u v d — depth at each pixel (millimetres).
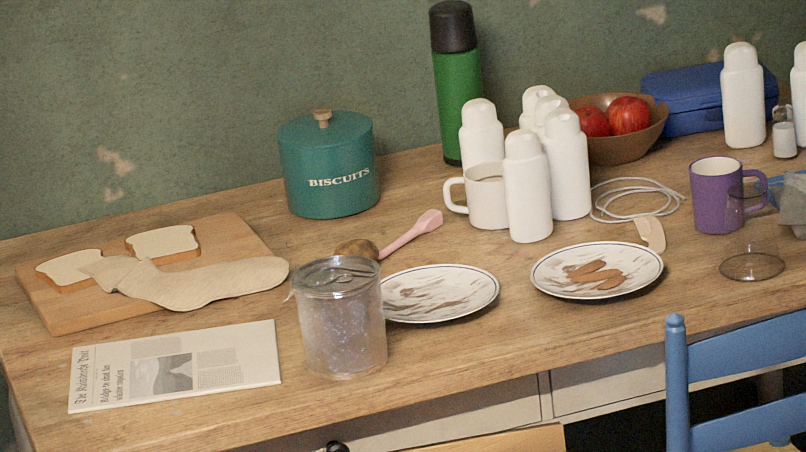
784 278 3365
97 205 3875
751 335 2910
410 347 3300
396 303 3421
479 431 3320
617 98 3864
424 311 3387
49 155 3820
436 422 3294
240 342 3362
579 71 4051
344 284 3209
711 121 3893
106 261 3599
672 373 2899
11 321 3529
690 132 3896
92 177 3855
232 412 3181
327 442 3254
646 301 3348
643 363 3362
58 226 3867
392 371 3239
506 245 3579
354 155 3715
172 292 3502
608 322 3301
